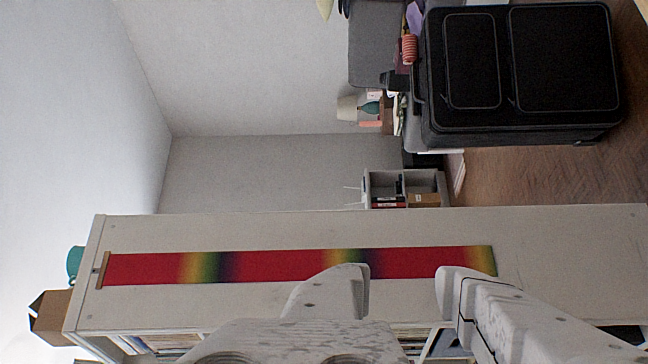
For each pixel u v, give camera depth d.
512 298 0.091
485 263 1.562
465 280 0.101
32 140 2.870
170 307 1.510
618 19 1.839
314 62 4.511
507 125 1.755
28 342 2.796
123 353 1.801
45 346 2.956
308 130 5.284
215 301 1.518
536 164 2.593
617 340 0.075
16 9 2.761
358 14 3.750
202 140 5.306
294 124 5.202
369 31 3.867
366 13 3.734
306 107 4.993
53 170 3.074
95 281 1.561
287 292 1.529
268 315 1.491
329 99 4.905
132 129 4.291
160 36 4.250
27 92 2.836
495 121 1.755
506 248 1.598
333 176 5.024
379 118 4.706
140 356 1.802
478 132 1.809
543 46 1.754
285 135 5.324
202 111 5.018
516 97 1.734
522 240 1.612
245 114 5.064
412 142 3.890
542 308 0.087
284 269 1.562
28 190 2.822
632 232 1.622
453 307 0.109
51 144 3.060
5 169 2.632
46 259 2.981
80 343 1.549
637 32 1.728
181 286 1.546
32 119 2.875
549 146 2.434
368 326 0.053
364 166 5.085
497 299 0.090
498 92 1.736
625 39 1.797
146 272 1.566
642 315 1.474
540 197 2.553
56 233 3.092
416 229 1.641
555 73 1.732
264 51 4.399
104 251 1.617
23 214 2.772
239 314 1.494
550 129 1.787
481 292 0.095
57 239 3.101
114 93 3.956
